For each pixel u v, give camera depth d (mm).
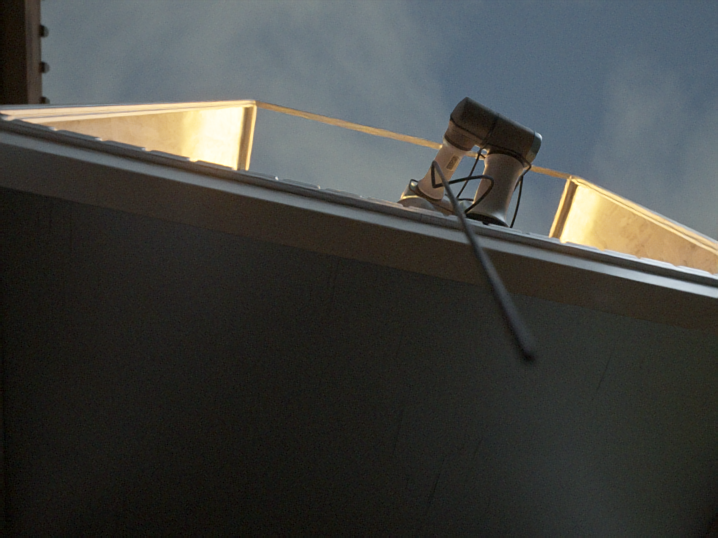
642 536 664
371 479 623
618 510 649
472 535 656
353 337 560
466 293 547
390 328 558
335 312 550
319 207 477
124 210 458
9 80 2357
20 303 537
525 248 512
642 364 581
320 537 650
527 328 562
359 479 622
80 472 608
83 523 632
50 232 513
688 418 607
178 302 541
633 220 1125
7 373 563
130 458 603
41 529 634
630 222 1136
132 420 587
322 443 604
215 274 532
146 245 520
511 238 528
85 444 595
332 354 566
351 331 558
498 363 576
